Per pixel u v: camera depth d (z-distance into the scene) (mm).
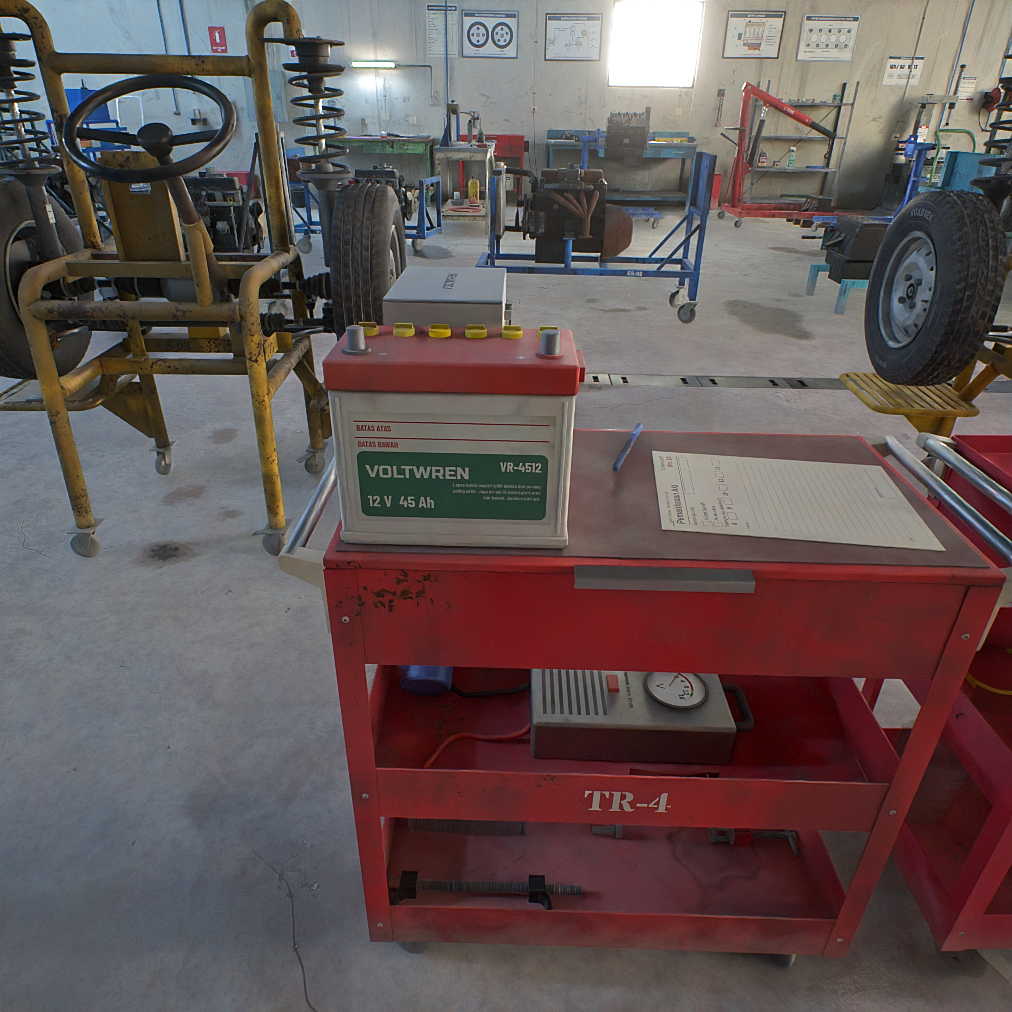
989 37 9542
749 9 9437
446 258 6555
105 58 1887
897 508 842
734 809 908
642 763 1010
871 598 747
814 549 760
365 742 864
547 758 1012
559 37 9613
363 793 908
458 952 1150
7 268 2032
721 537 779
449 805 917
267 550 2147
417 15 9528
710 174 4183
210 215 4427
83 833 1328
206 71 1908
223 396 3345
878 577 729
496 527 741
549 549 753
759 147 10214
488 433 690
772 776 994
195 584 2025
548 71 9810
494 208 4355
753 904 1118
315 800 1399
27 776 1439
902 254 2361
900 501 857
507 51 9699
